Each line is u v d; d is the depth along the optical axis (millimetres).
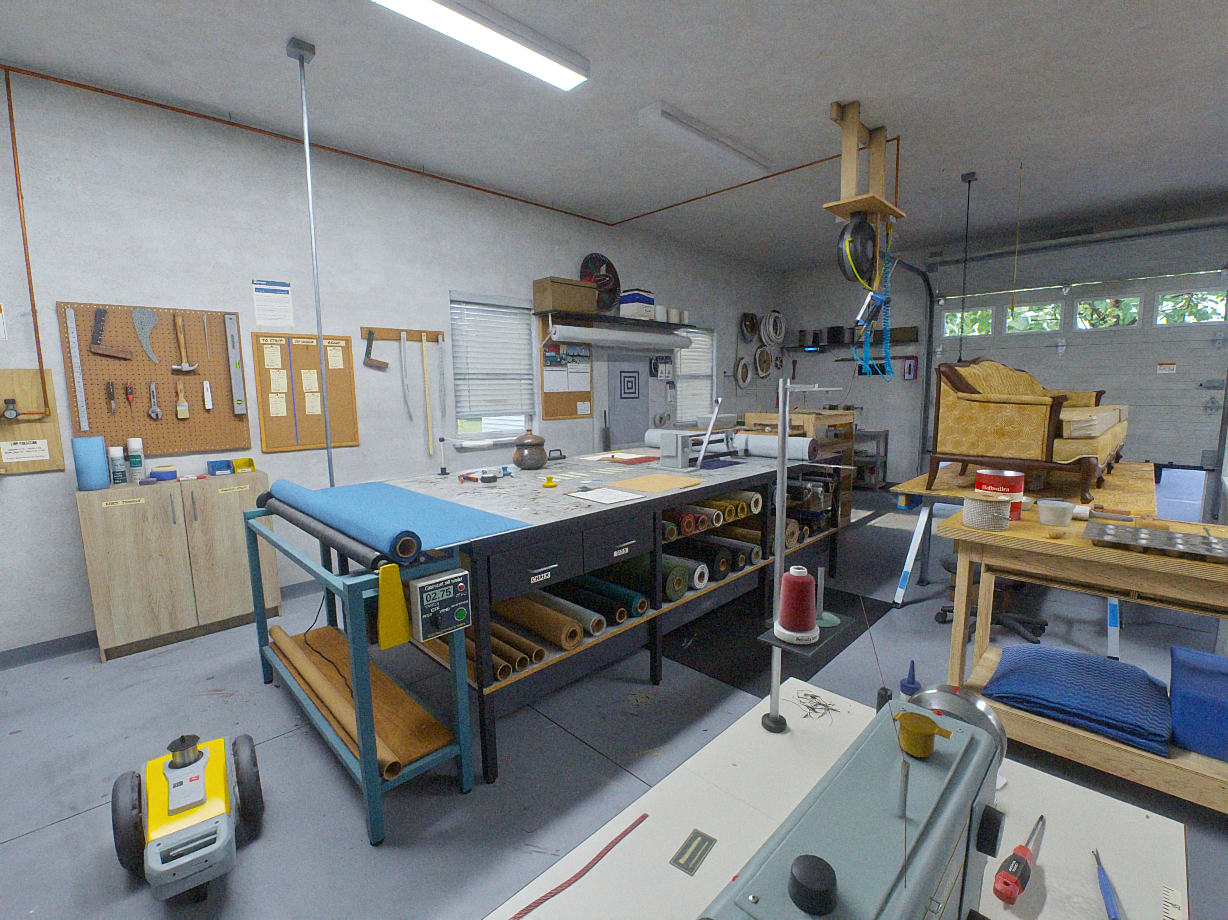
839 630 893
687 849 711
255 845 1617
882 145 3402
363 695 1554
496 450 4639
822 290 7411
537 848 1610
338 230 3608
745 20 2384
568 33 2463
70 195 2684
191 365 3092
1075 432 2715
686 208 4980
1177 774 1582
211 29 2347
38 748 2053
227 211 3165
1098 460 2724
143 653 2841
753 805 786
